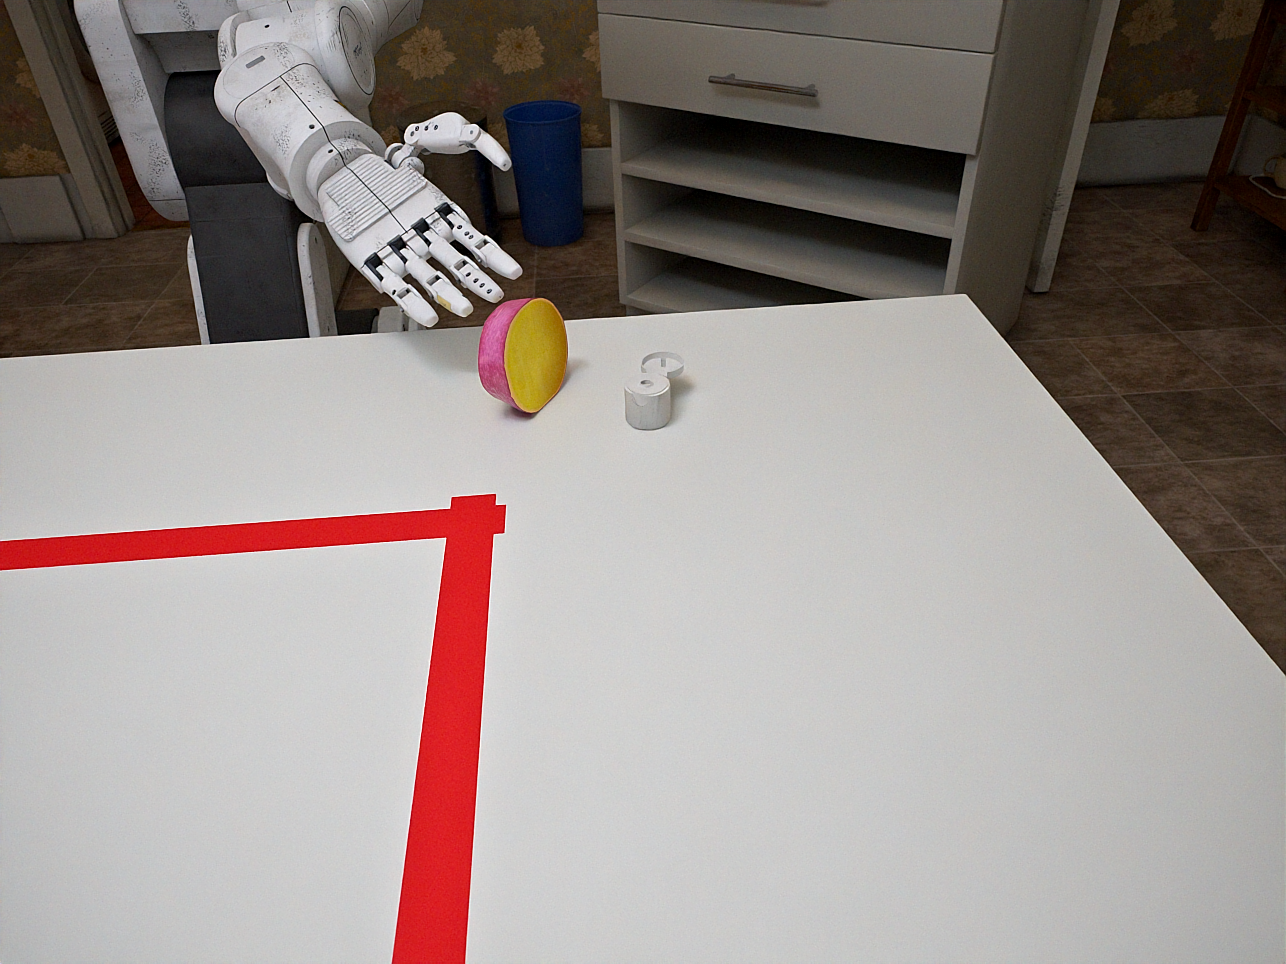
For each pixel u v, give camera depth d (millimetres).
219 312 1036
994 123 1590
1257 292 2406
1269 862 340
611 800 368
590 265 2652
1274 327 2255
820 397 603
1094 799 363
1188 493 1752
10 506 533
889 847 349
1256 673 411
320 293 1075
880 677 415
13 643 446
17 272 2721
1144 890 333
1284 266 2525
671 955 319
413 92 2738
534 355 584
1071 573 465
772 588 462
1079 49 2117
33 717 410
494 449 566
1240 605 1516
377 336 687
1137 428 1928
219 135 981
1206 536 1653
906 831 354
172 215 1043
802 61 1635
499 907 335
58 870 351
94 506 531
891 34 1530
